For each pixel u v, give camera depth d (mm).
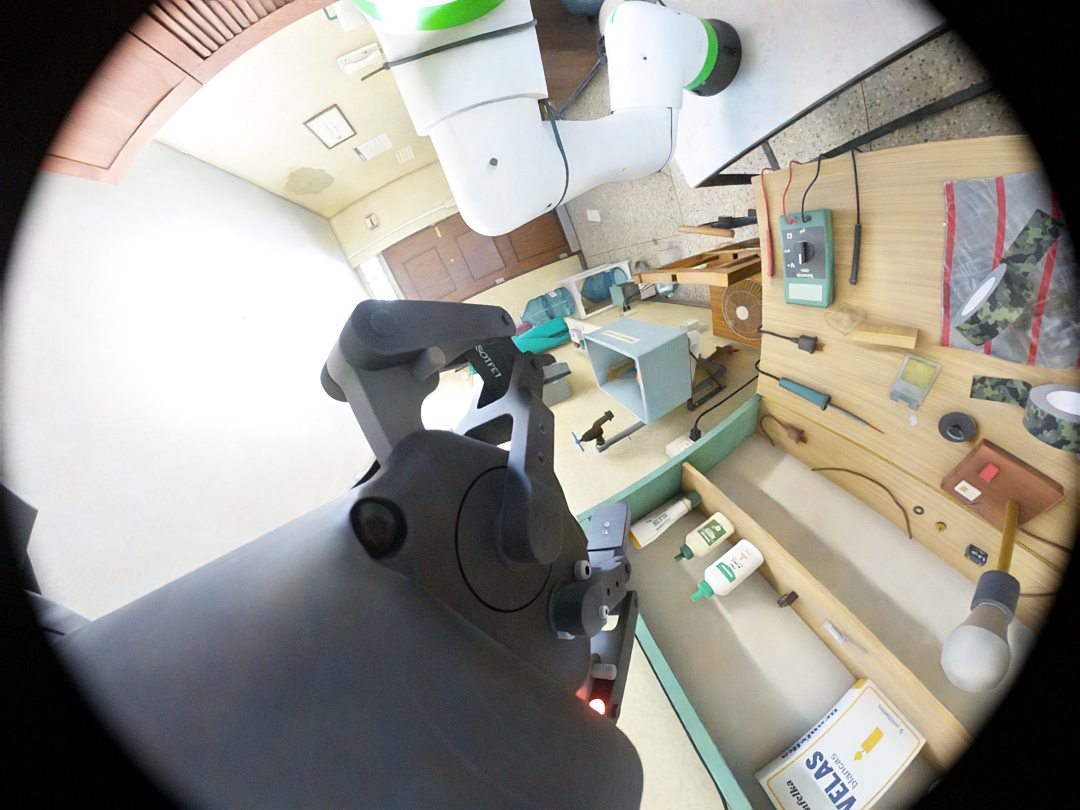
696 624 255
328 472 896
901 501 157
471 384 1619
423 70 75
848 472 256
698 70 176
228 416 488
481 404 82
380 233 1847
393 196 1728
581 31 501
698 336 606
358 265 1918
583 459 701
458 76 81
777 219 239
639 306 1772
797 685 113
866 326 174
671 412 711
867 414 210
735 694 147
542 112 1211
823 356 266
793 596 186
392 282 2148
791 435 369
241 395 564
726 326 853
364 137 955
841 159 109
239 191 577
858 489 240
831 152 266
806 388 308
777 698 115
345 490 951
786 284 266
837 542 220
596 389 999
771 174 204
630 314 1665
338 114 662
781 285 293
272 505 545
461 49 67
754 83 159
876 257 132
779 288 299
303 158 795
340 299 1548
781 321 324
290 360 887
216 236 476
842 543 213
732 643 206
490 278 2377
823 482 309
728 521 321
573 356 1390
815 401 289
